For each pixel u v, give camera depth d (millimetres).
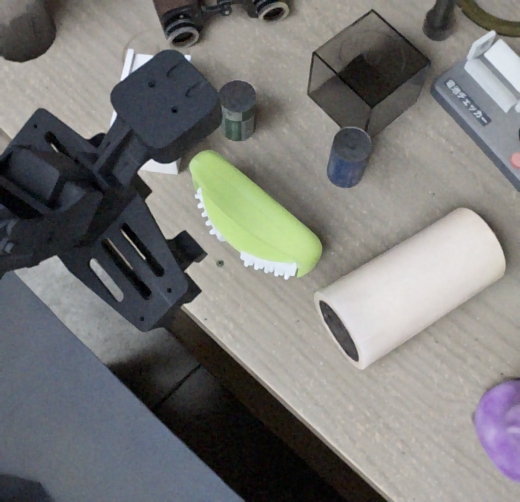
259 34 833
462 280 685
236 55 824
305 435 1317
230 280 748
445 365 727
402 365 727
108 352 1534
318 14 842
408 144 796
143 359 1531
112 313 1558
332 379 722
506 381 701
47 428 818
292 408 716
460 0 850
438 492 691
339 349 728
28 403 826
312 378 721
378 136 798
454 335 736
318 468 1301
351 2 848
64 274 1580
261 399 1335
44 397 828
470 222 697
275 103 807
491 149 775
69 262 495
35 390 830
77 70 815
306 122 801
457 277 683
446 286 680
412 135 799
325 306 695
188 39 820
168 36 803
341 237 764
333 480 1295
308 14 842
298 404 714
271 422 1323
